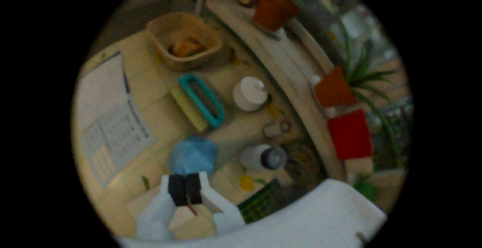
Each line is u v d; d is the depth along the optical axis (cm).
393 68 13.9
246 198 26.3
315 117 27.7
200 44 27.3
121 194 13.5
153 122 21.4
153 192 17.2
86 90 11.7
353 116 22.5
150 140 20.2
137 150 18.2
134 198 14.9
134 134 18.6
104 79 15.4
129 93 19.3
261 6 22.0
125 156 16.4
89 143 11.4
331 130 29.7
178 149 14.3
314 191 5.3
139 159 18.1
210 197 5.4
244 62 37.6
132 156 17.3
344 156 27.6
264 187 29.0
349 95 20.5
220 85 31.1
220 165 25.9
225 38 37.2
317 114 28.7
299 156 38.0
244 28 25.5
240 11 28.0
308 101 27.9
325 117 30.9
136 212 13.7
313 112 27.8
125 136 17.4
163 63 25.0
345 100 22.2
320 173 42.3
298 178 35.0
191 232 18.1
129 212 13.0
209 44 29.8
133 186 15.7
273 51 27.1
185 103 22.2
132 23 24.6
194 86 27.7
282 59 27.9
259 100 26.6
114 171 14.1
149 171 18.5
